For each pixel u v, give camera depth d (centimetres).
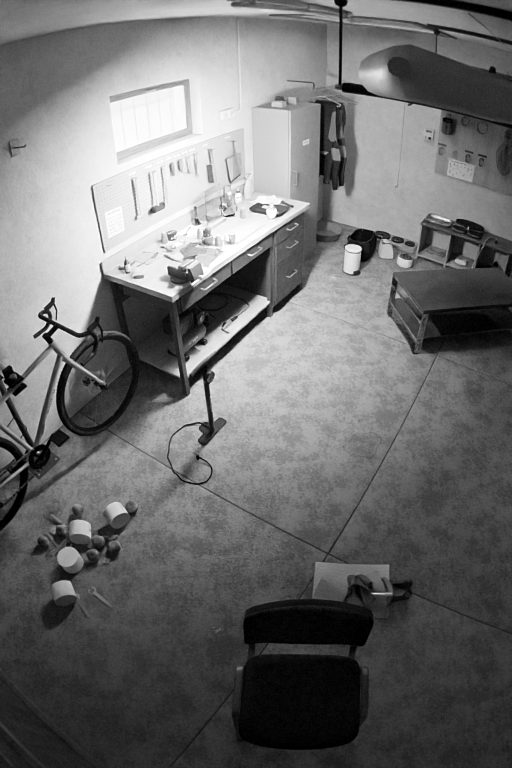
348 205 541.6
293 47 369.8
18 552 243.3
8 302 244.1
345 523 260.6
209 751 163.7
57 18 124.8
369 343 382.1
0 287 235.0
